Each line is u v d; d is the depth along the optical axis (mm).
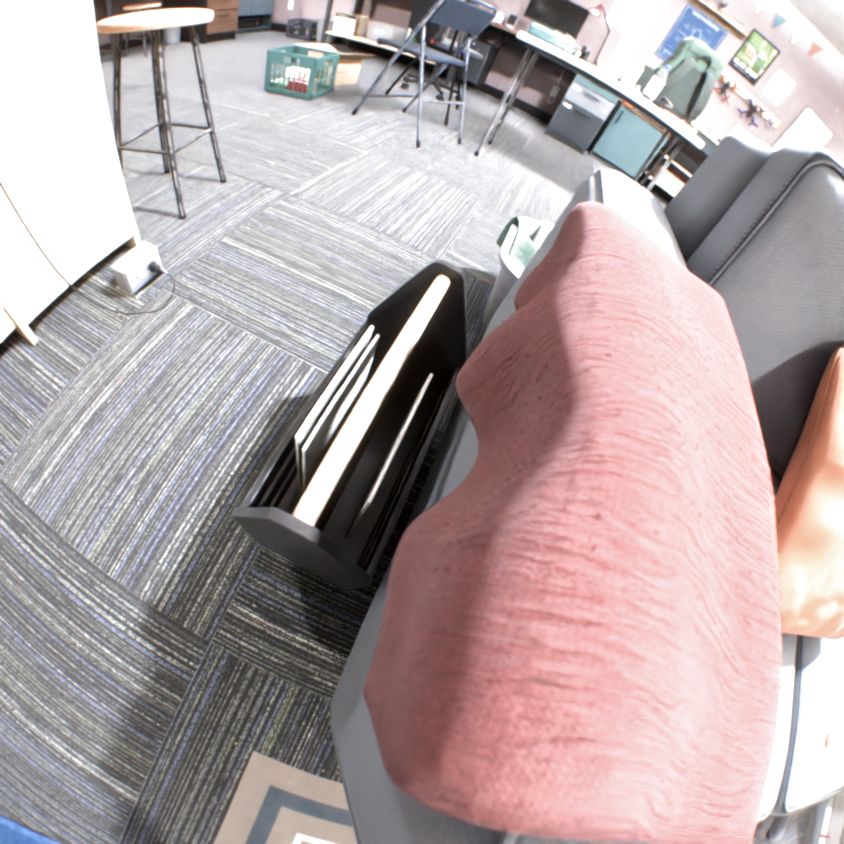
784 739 270
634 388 154
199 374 721
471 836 85
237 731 445
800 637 384
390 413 775
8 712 289
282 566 607
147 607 491
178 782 363
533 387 213
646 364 167
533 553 120
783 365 356
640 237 263
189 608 518
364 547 631
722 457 176
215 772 395
